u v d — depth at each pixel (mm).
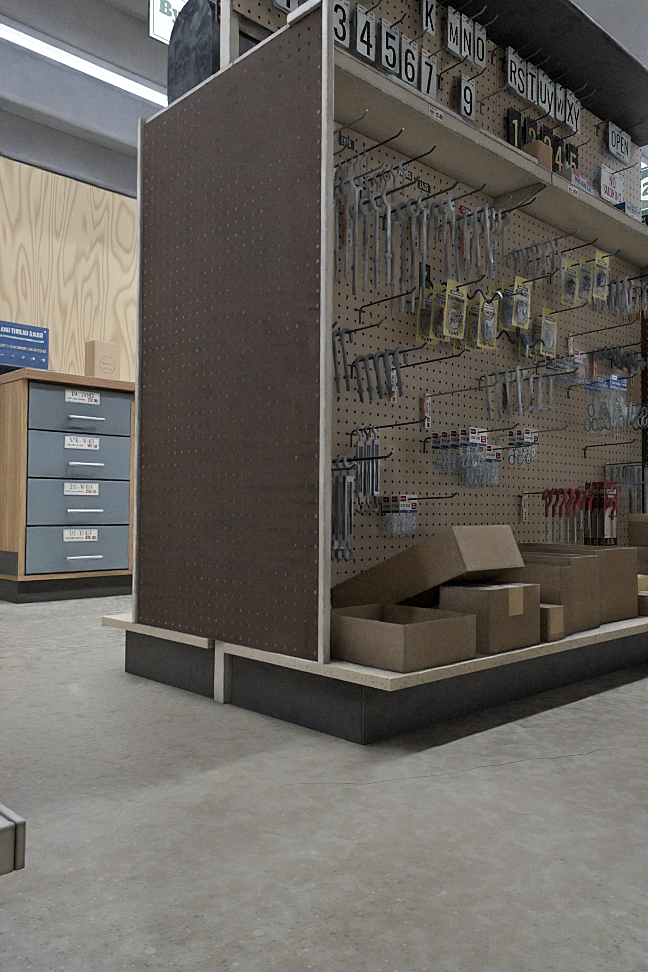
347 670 1241
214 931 700
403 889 777
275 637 1376
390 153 1835
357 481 1694
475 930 705
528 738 1287
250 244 1457
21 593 3020
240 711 1442
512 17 2041
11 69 5033
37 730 1317
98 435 3204
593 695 1588
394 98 1589
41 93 5173
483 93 2098
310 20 1351
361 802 1003
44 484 3044
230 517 1481
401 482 1841
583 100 2449
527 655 1435
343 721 1273
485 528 1493
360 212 1705
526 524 2210
